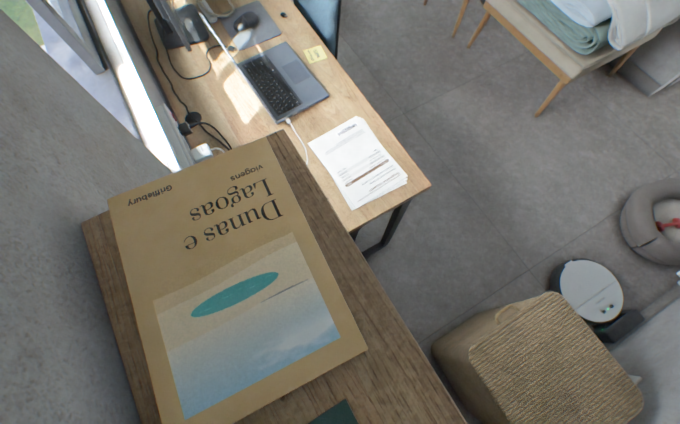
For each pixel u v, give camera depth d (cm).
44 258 22.5
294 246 25.7
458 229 175.9
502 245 172.6
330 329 23.4
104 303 26.1
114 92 75.2
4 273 18.9
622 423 92.7
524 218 178.4
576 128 200.5
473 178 187.4
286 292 24.4
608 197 183.2
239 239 25.9
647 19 146.6
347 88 116.6
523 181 186.8
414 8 239.7
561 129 200.2
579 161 191.8
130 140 54.4
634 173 188.9
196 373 22.4
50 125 32.4
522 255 170.6
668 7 146.5
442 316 159.2
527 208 180.6
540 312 103.9
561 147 195.4
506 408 94.0
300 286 24.6
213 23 128.6
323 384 23.9
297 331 23.4
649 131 199.9
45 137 30.5
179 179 27.9
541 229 176.0
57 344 19.8
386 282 165.2
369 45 225.8
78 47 70.3
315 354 22.8
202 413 21.5
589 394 95.4
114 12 111.2
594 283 157.0
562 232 175.4
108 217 28.7
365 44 226.2
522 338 101.0
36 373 17.6
